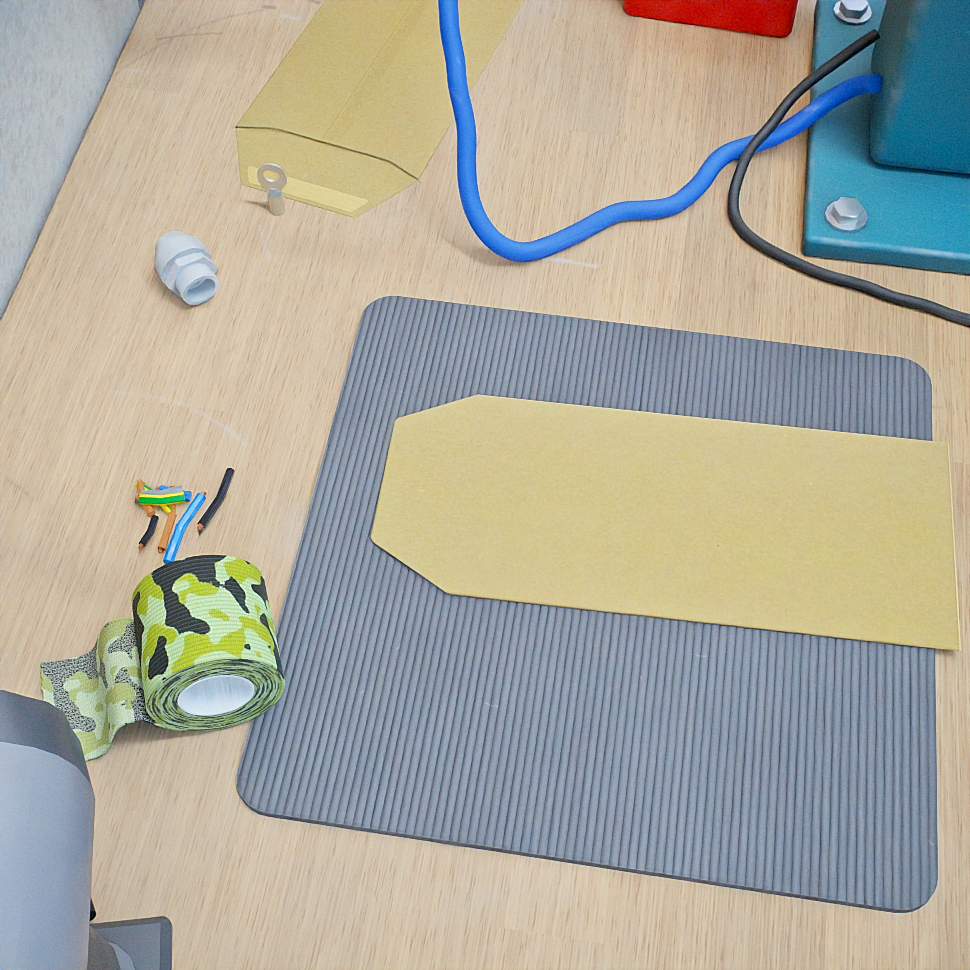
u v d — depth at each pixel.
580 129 0.811
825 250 0.751
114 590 0.647
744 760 0.598
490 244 0.740
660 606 0.636
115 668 0.600
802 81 0.781
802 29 0.859
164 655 0.570
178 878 0.574
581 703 0.612
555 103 0.823
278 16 0.864
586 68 0.839
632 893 0.571
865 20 0.839
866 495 0.668
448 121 0.812
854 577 0.644
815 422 0.694
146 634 0.582
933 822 0.583
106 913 0.566
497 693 0.614
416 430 0.688
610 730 0.605
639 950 0.559
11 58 0.718
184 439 0.693
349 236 0.766
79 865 0.400
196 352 0.722
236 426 0.697
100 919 0.565
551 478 0.673
